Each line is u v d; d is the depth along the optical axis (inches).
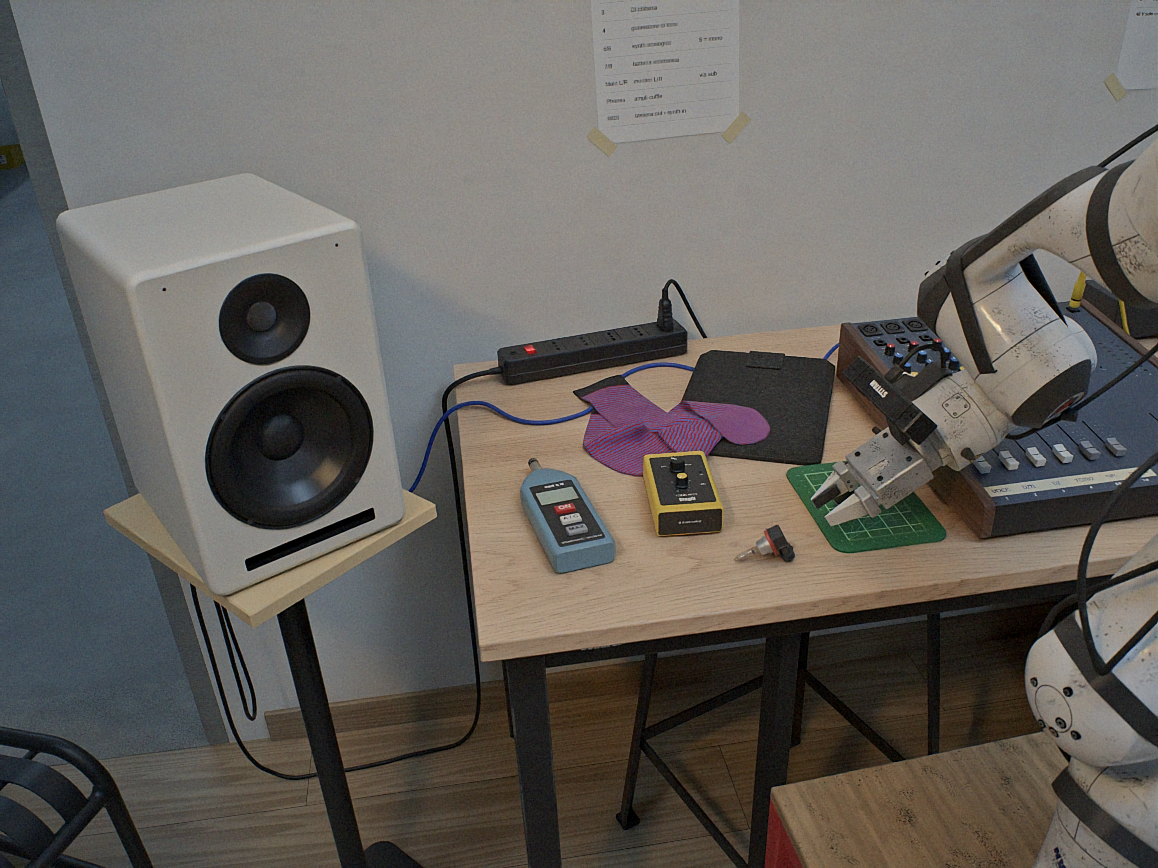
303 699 47.99
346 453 38.56
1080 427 45.52
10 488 108.69
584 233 59.02
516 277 59.73
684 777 69.27
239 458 36.32
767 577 40.60
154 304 31.77
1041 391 35.07
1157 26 57.88
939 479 44.69
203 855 65.27
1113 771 29.11
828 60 56.16
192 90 52.03
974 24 56.34
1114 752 25.12
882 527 43.08
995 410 38.52
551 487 45.27
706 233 60.14
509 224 58.09
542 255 59.30
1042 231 31.04
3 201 220.88
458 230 57.81
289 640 46.13
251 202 37.78
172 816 68.21
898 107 58.07
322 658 71.48
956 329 36.69
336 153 54.70
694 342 61.44
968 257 35.09
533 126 55.57
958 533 42.60
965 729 71.75
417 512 42.31
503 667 69.24
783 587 39.98
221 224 35.38
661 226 59.51
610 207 58.48
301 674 47.15
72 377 134.06
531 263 59.44
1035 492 41.74
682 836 64.95
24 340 146.77
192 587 60.73
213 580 36.87
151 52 50.85
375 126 54.31
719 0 53.71
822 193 59.98
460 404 54.95
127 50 50.63
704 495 43.50
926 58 56.90
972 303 36.00
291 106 53.16
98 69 50.85
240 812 68.30
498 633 38.35
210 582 36.88
